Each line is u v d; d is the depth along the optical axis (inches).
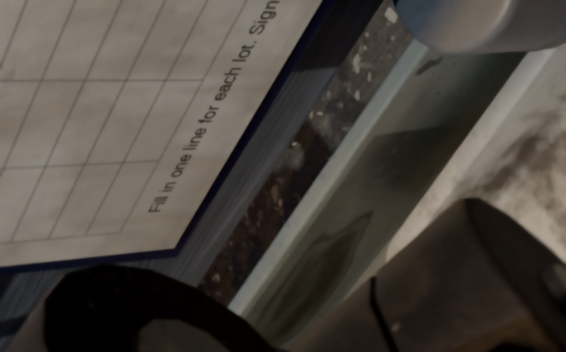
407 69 23.50
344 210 26.89
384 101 24.05
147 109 14.58
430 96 24.75
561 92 24.82
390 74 23.84
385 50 74.66
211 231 23.75
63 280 2.18
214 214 23.25
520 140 25.57
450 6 17.47
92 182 15.24
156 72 14.11
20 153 14.13
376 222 28.46
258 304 28.45
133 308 2.23
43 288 21.86
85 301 2.16
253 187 23.26
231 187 22.77
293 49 15.12
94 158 14.87
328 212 26.50
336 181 25.49
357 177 25.90
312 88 21.51
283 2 14.17
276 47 14.79
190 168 16.01
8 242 15.43
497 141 25.17
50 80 13.37
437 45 17.76
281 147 22.61
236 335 2.37
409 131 25.52
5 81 13.05
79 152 14.63
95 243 16.38
